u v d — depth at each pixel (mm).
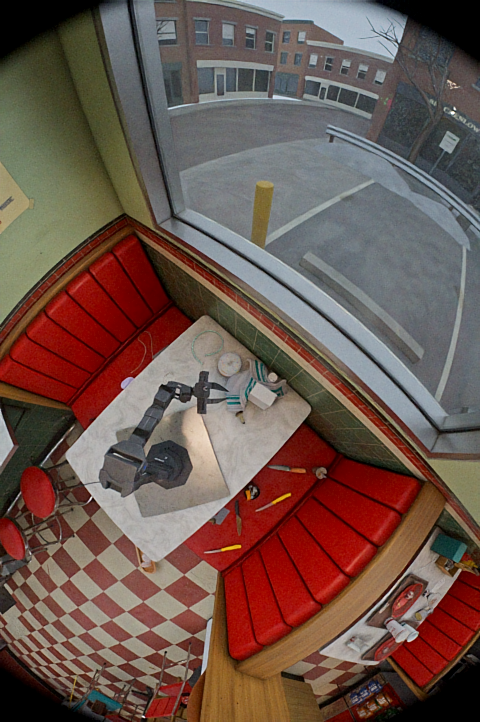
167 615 1000
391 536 474
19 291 599
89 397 1169
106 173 559
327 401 746
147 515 721
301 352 632
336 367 546
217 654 314
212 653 312
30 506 741
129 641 799
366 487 727
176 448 813
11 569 731
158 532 707
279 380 932
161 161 461
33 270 604
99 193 609
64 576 1013
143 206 612
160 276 1148
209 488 773
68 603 880
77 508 1297
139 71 172
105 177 571
